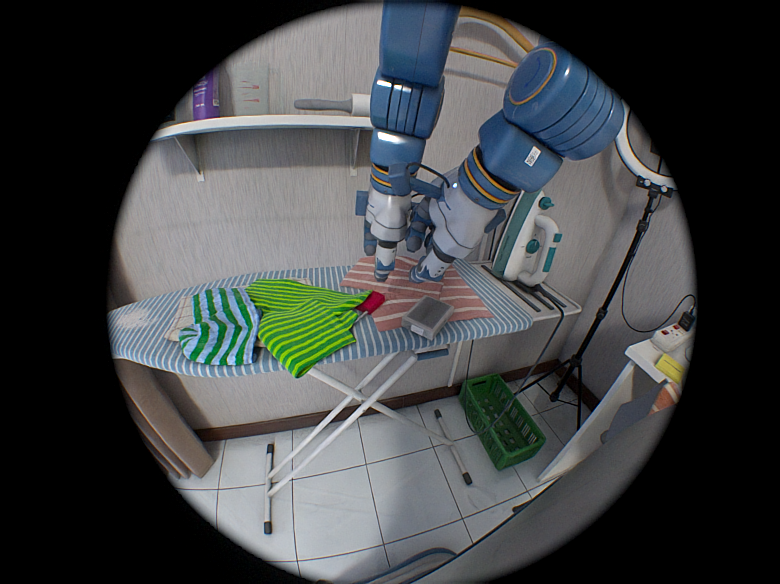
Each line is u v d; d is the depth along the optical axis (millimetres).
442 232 256
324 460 1013
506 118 180
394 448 1081
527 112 155
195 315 429
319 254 752
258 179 604
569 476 114
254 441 1046
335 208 698
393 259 370
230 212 622
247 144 557
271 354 400
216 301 475
